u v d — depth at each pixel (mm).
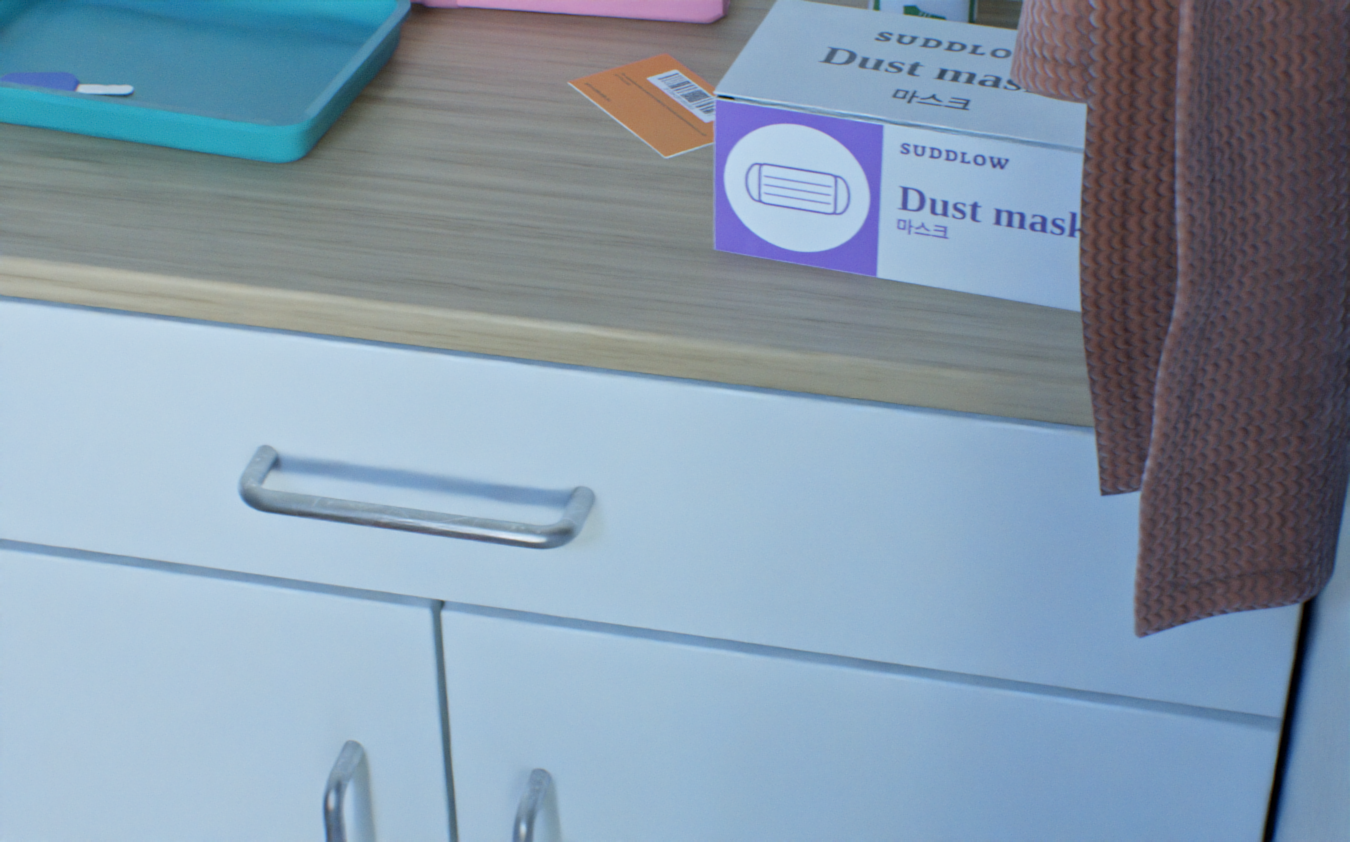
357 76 1149
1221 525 816
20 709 1205
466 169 1108
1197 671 1032
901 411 993
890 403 997
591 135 1133
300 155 1110
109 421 1089
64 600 1157
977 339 993
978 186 992
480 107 1156
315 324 1032
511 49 1204
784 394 1003
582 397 1024
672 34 1215
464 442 1051
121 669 1174
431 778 1169
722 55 1197
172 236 1063
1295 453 804
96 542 1131
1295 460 805
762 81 1013
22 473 1117
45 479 1116
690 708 1107
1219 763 1057
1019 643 1045
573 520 1031
